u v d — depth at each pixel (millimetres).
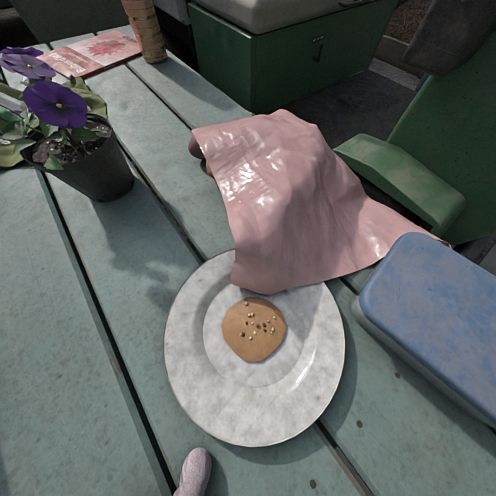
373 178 714
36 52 241
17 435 204
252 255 213
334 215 307
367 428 211
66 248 304
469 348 187
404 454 202
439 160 675
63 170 260
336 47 1147
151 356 239
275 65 989
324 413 217
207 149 297
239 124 316
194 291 259
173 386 210
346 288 281
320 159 290
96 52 594
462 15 405
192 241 316
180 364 221
